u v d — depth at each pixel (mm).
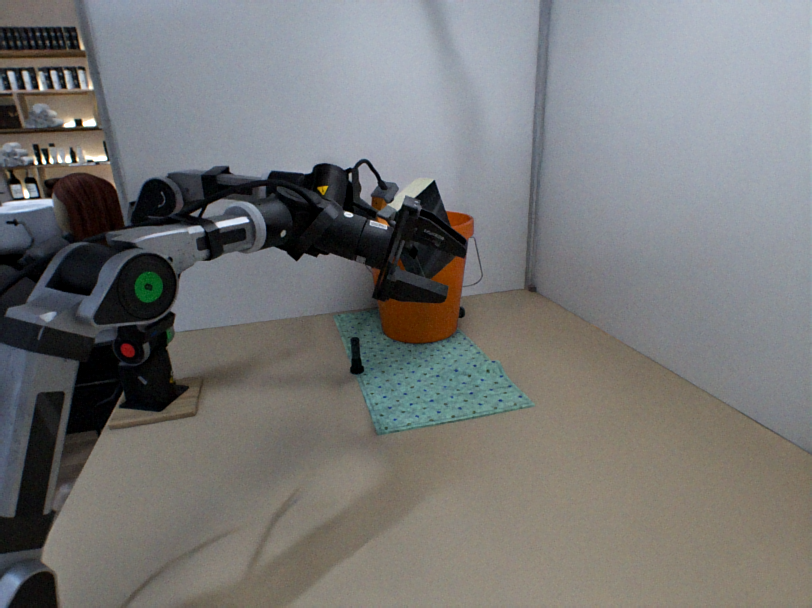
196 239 474
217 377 1034
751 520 619
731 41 776
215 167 781
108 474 748
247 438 825
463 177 1340
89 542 623
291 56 1135
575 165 1214
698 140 860
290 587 553
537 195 1394
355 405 911
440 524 633
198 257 479
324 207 609
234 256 1251
